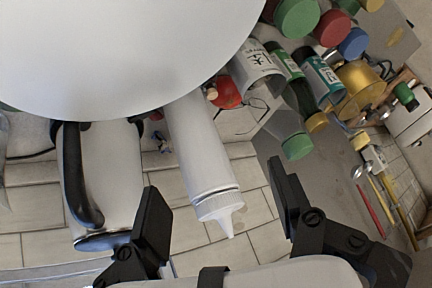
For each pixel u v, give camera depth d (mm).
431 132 909
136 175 321
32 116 293
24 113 280
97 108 230
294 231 92
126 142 327
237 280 61
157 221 119
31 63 148
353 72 480
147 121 433
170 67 225
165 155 541
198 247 455
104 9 144
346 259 78
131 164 319
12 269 269
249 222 542
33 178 365
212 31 205
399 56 655
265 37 354
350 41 291
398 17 460
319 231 81
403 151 1299
